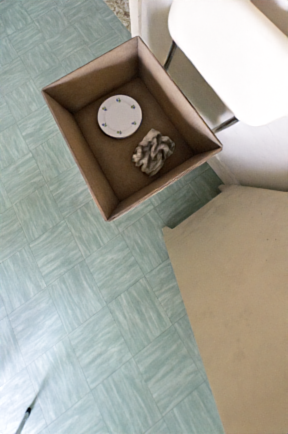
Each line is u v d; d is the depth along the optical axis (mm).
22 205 1064
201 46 417
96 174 508
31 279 960
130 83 700
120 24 1356
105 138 650
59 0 1465
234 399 235
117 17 1375
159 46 783
